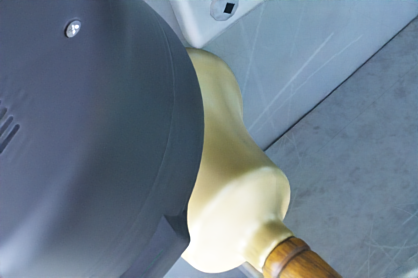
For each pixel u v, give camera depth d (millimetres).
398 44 316
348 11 283
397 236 244
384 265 237
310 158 280
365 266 238
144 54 118
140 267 120
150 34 124
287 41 262
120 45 112
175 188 122
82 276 112
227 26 218
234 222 190
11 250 100
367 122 287
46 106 110
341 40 290
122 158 108
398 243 242
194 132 129
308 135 289
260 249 188
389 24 313
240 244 192
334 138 285
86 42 112
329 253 246
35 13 124
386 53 314
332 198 263
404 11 318
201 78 220
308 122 294
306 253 186
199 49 226
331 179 270
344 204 260
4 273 101
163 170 118
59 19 119
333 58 292
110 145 105
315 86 293
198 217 188
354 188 265
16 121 112
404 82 299
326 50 285
